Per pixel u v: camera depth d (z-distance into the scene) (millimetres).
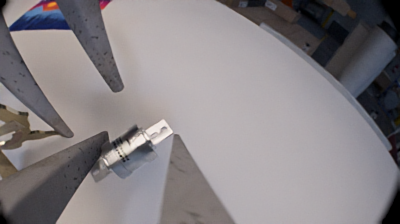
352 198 235
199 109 272
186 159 89
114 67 106
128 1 462
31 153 162
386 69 4762
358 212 217
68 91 230
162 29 393
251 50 438
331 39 5199
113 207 162
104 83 256
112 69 105
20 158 153
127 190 177
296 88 388
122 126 222
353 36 1538
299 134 296
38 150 168
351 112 417
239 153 242
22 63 58
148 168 198
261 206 200
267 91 346
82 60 274
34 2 381
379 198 247
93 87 246
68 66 258
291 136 288
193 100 280
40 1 388
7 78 52
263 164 240
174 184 66
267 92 344
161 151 216
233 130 264
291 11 1952
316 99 388
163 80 290
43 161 69
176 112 258
